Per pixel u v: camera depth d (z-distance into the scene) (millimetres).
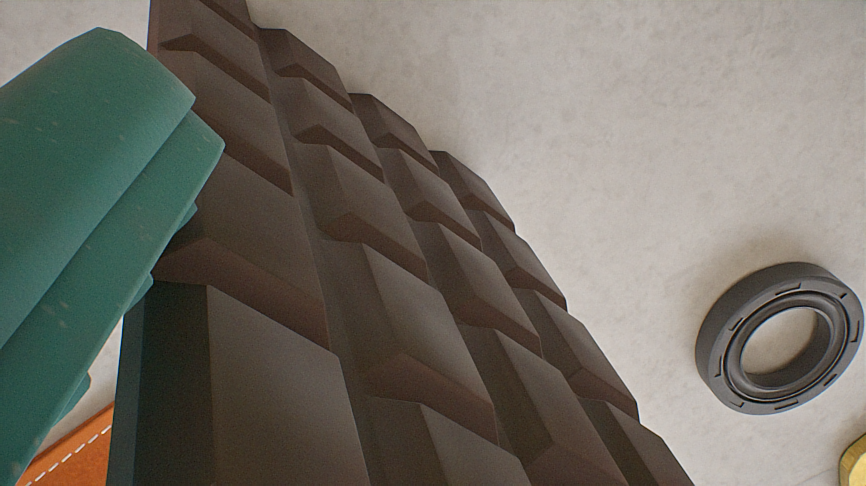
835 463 240
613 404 113
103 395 177
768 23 174
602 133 177
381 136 142
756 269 203
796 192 195
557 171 178
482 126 170
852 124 190
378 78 160
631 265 194
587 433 89
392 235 96
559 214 183
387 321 76
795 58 180
